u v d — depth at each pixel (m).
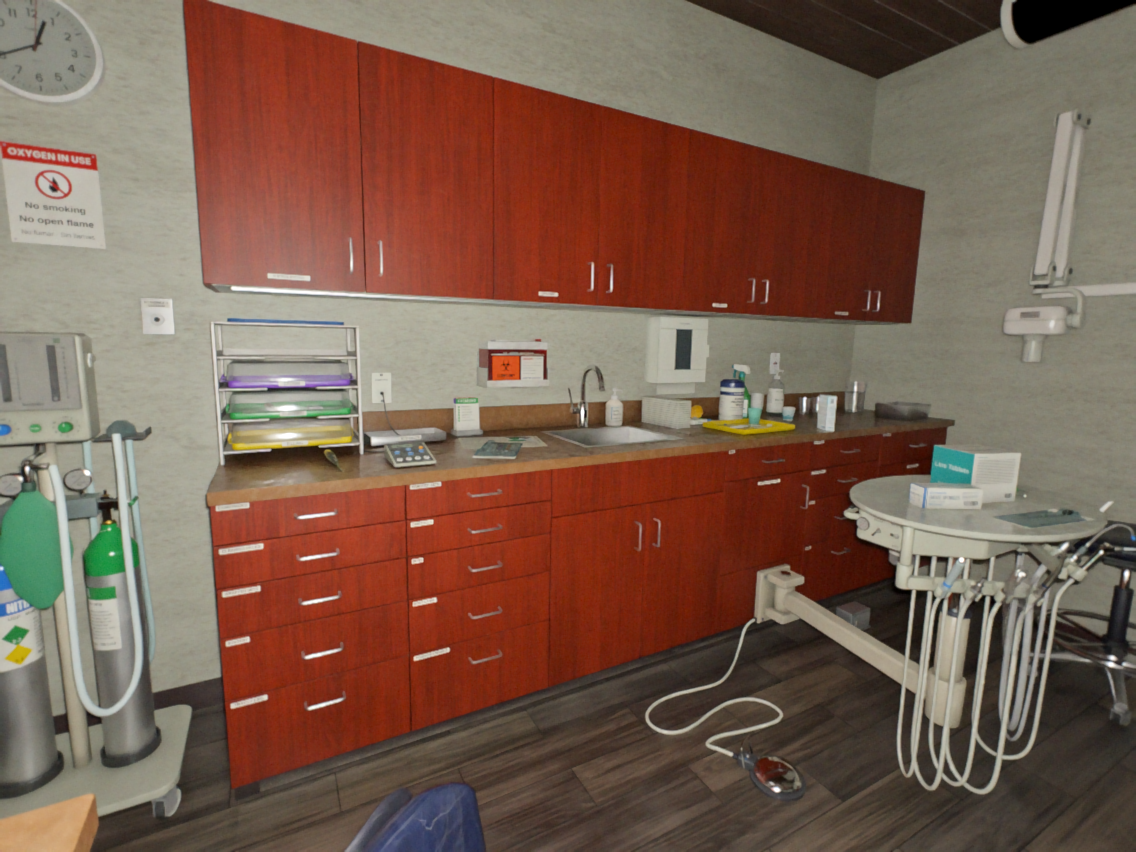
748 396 2.673
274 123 1.453
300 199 1.505
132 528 1.689
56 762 1.412
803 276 2.511
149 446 1.682
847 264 2.649
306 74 1.473
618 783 1.562
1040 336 2.281
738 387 2.543
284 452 1.718
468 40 1.978
